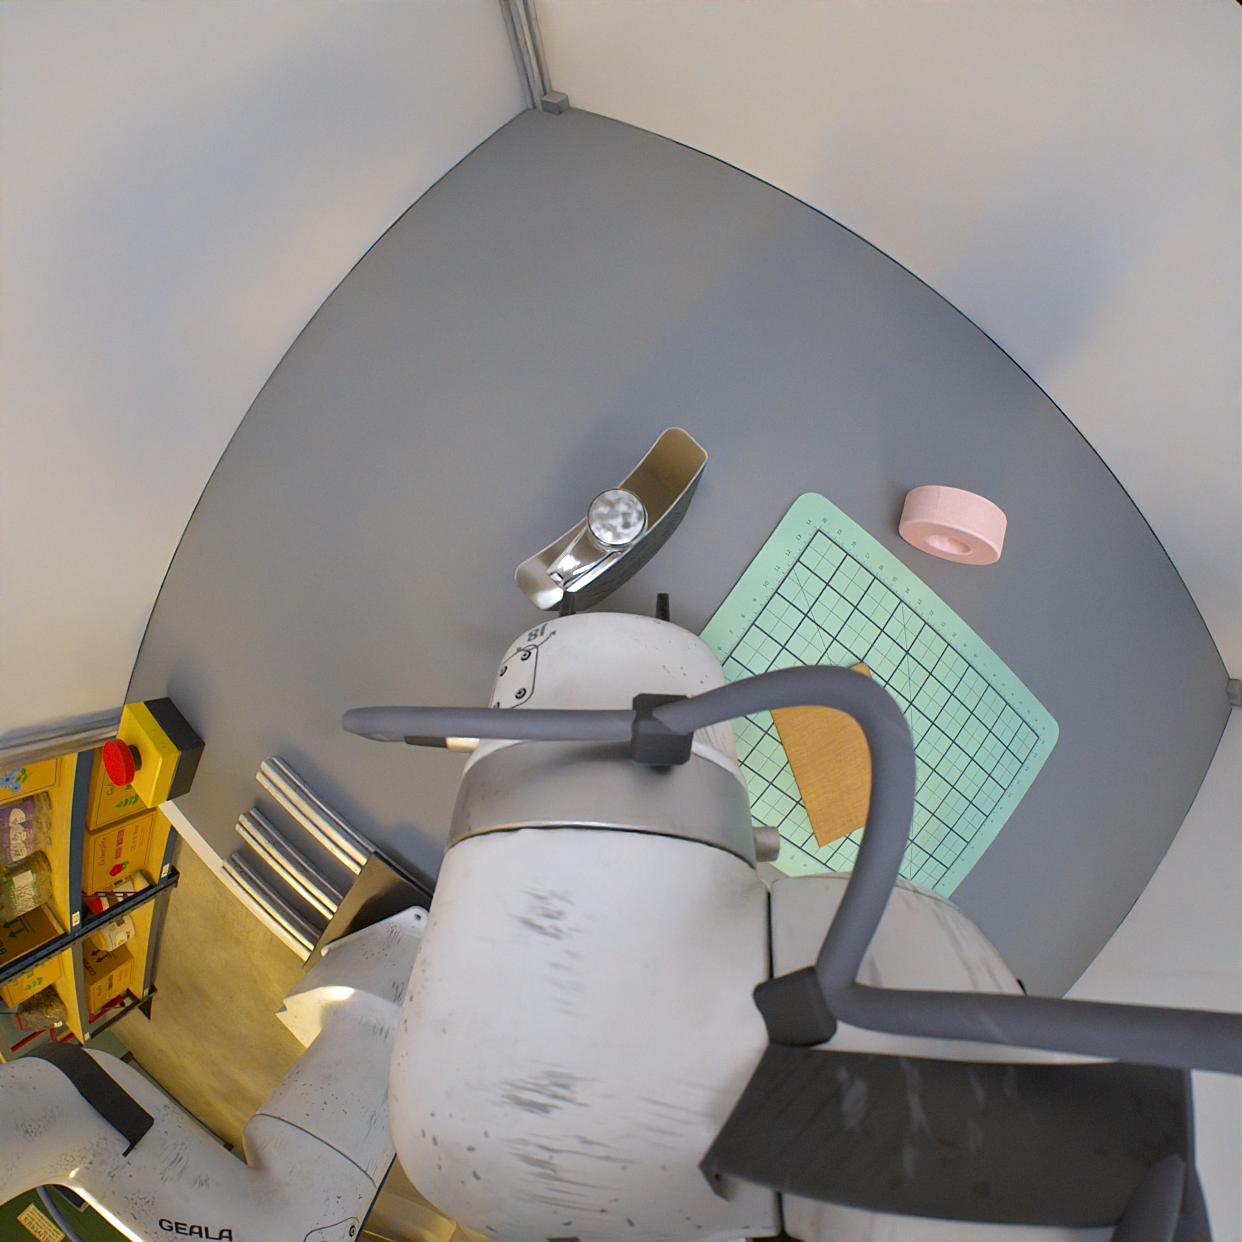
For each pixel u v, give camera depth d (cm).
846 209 26.8
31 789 59.5
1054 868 29.3
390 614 32.0
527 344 30.8
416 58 18.3
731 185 29.2
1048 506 28.5
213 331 24.3
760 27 14.8
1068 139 10.0
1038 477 28.5
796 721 29.8
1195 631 27.2
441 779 32.2
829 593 29.8
